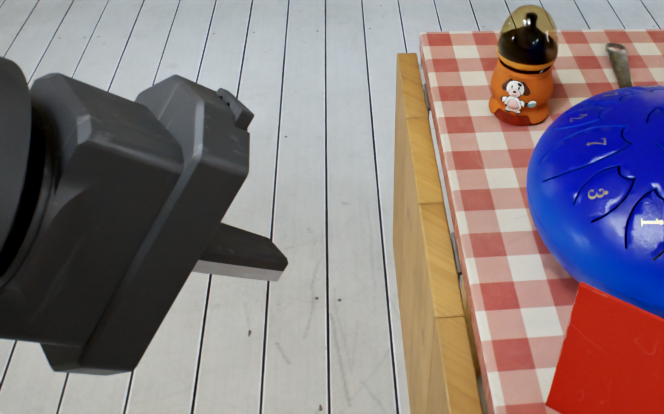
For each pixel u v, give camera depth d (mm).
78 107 232
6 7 2665
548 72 919
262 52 2470
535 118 948
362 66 2425
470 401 683
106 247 246
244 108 272
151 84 2306
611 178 660
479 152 909
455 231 831
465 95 1002
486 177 873
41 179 220
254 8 2702
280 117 2198
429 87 1028
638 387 563
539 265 768
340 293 1690
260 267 316
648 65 1080
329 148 2093
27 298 234
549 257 778
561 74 1051
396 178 1242
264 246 326
